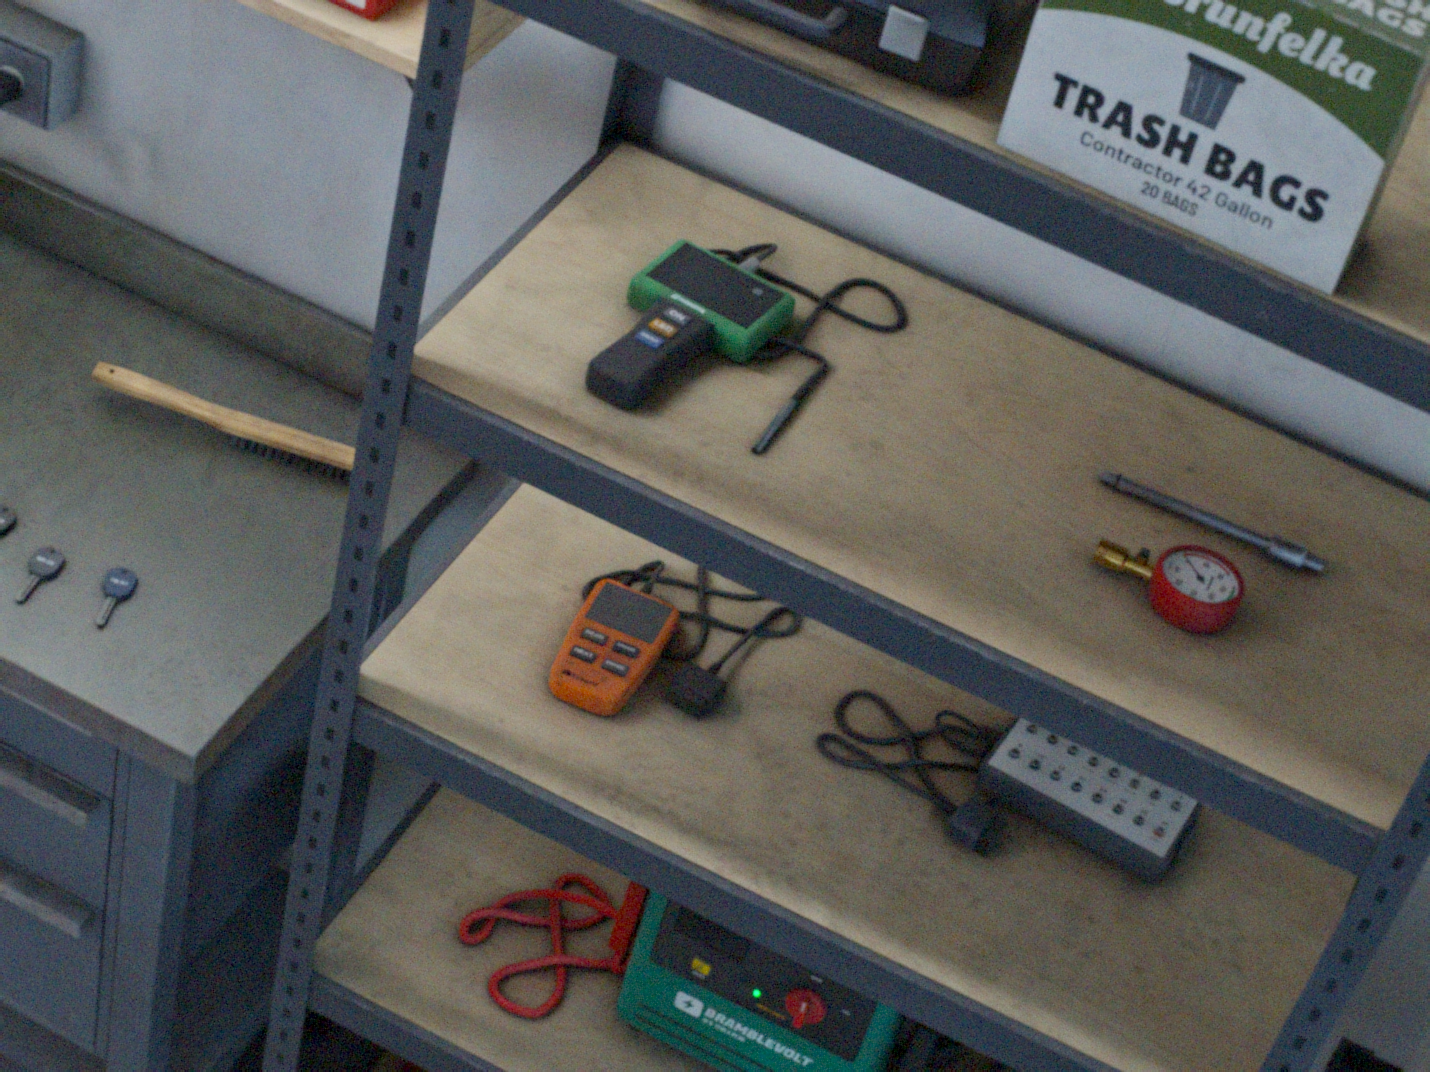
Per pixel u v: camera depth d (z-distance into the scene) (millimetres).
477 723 2621
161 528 2817
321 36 2533
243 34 2848
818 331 2526
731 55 2052
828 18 2026
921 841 2621
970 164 2016
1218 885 2652
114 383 2907
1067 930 2573
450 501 2985
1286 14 1867
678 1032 2856
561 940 2957
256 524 2848
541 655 2704
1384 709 2299
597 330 2465
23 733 2771
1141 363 2605
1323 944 2621
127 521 2814
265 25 2829
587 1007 2912
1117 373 2570
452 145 2811
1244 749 2231
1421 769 2126
